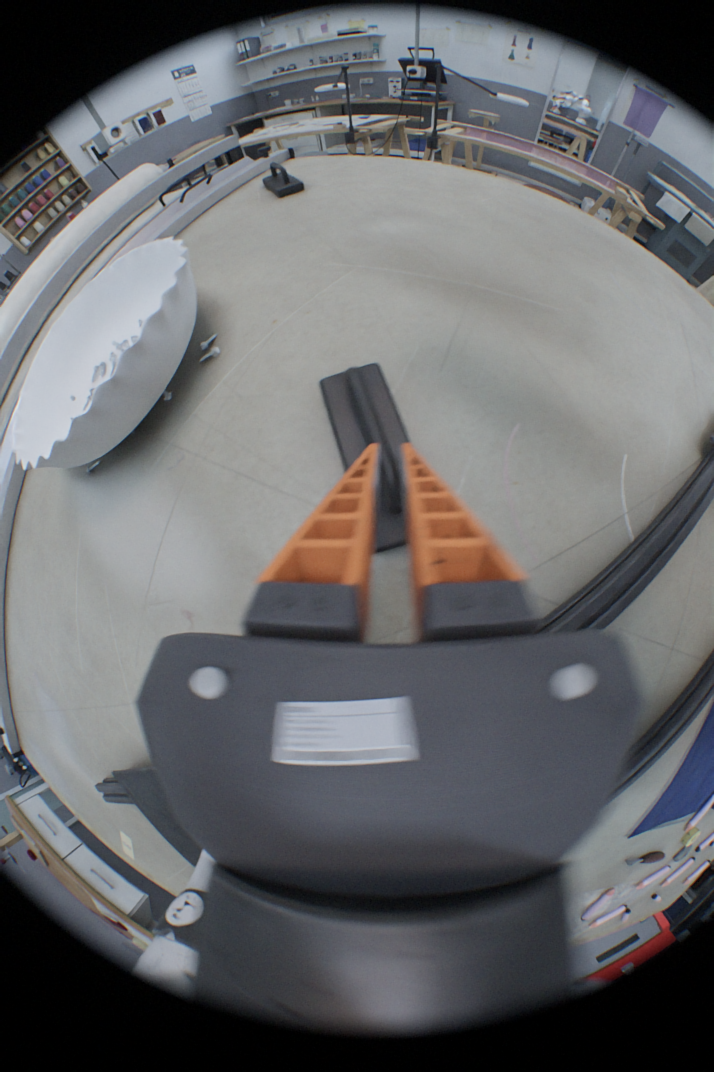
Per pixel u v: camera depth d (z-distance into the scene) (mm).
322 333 252
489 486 228
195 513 233
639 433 231
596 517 222
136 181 250
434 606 61
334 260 268
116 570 229
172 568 228
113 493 240
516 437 233
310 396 243
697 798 147
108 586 228
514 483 228
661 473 225
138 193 205
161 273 213
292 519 230
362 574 74
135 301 235
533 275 260
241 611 222
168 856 171
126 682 214
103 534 235
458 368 242
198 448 241
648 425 232
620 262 271
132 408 186
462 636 59
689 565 211
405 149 901
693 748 172
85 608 225
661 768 175
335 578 87
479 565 84
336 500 109
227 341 256
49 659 217
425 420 237
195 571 227
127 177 224
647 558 186
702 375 241
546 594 216
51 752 192
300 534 86
